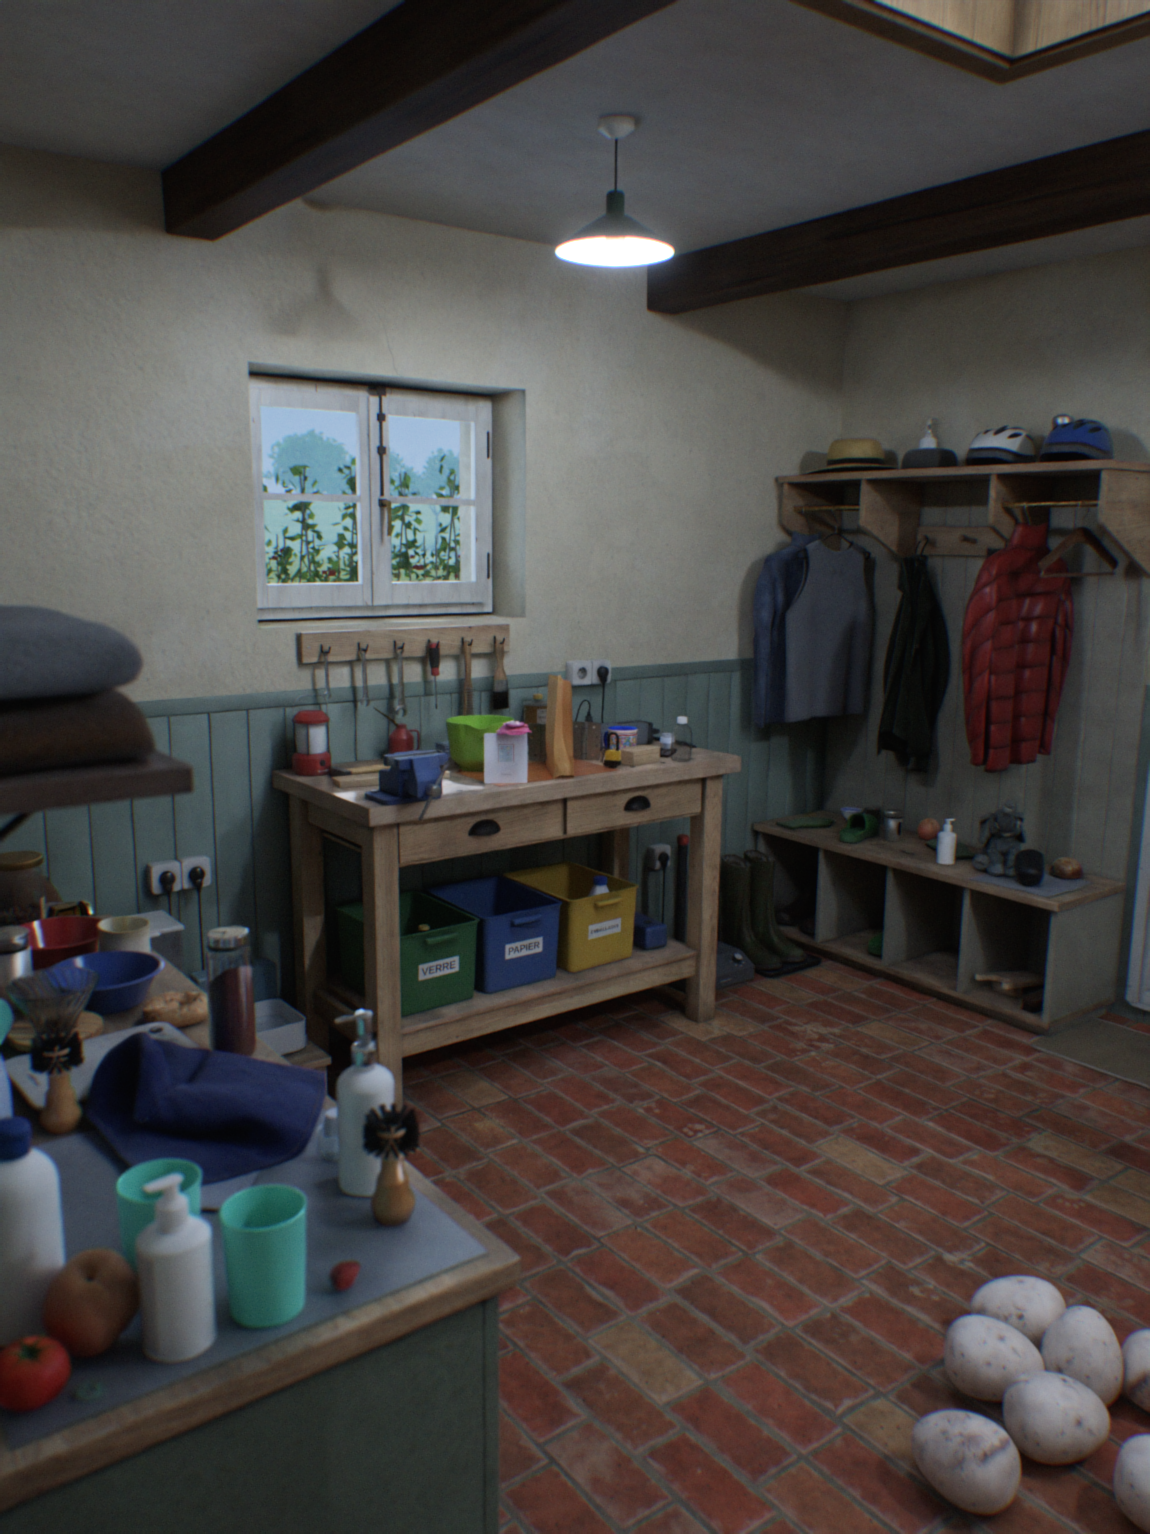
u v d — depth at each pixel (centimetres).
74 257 294.7
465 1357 115.7
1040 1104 335.5
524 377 377.6
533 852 407.9
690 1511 193.9
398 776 303.7
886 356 447.2
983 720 370.1
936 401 431.9
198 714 330.4
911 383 439.8
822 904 448.1
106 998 171.4
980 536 417.8
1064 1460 200.1
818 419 459.5
